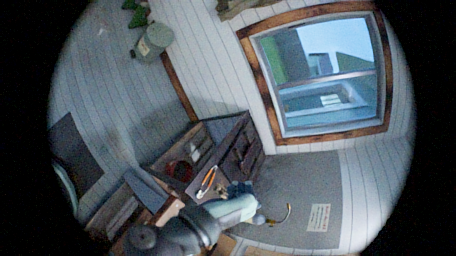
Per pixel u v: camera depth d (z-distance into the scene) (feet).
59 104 1.215
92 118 2.169
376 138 2.196
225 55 3.238
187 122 5.060
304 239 1.517
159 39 2.893
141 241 0.218
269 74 3.191
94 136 2.176
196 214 0.408
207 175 2.068
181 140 3.831
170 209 1.190
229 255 1.741
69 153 1.398
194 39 3.323
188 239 0.309
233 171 2.702
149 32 2.632
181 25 3.207
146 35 2.664
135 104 3.382
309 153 3.480
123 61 2.988
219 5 2.362
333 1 1.369
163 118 4.205
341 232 1.213
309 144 3.451
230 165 2.647
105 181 2.183
